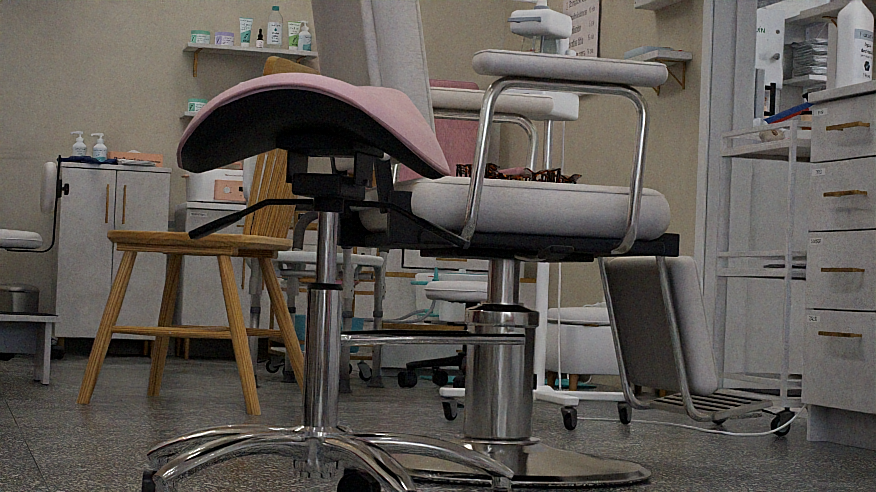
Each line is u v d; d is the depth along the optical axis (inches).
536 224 123.20
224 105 92.13
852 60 171.95
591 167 281.18
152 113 311.70
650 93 258.92
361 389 231.85
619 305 140.57
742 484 129.98
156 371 200.46
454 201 121.28
